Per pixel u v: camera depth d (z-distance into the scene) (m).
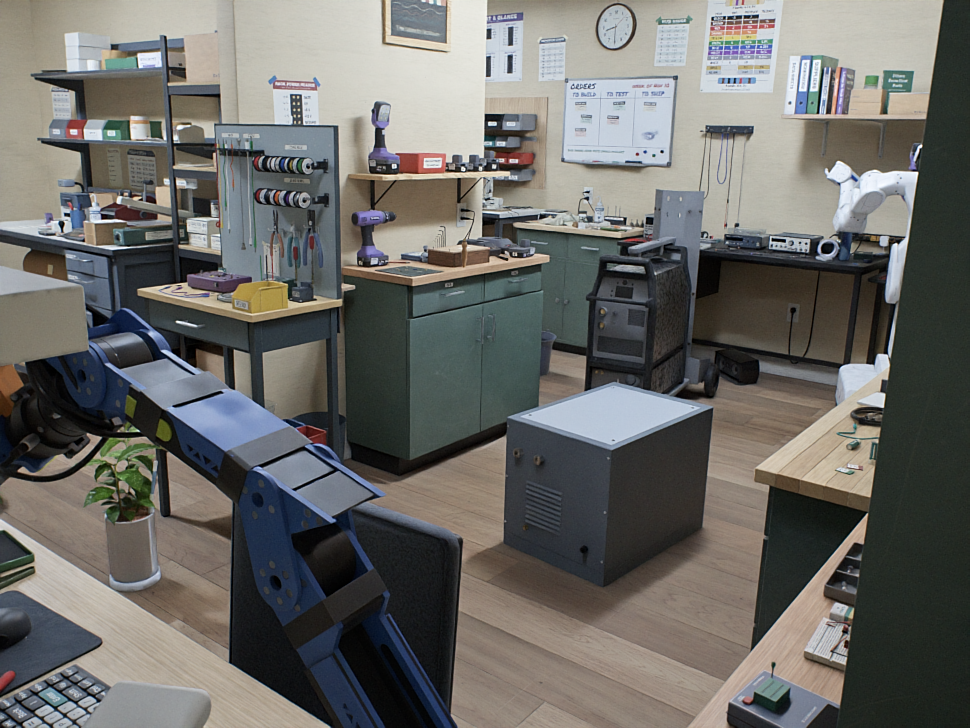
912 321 0.611
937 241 0.591
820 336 5.144
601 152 5.817
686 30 5.307
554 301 5.712
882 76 4.435
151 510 2.695
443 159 3.743
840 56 4.793
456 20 3.889
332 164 2.760
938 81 0.574
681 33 5.331
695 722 0.823
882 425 0.636
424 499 3.393
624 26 5.538
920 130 4.614
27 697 1.001
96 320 0.797
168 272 4.086
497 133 6.316
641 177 5.678
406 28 3.638
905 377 0.620
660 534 2.973
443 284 3.520
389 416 3.567
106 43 4.515
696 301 5.598
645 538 2.900
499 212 5.837
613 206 5.847
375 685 0.656
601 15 5.616
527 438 2.873
